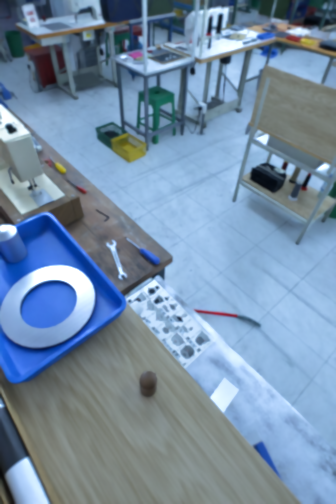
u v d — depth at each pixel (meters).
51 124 3.404
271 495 0.303
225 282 2.031
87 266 0.468
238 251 2.219
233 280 2.044
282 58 5.164
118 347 0.399
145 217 2.432
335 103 1.598
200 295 1.958
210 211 2.502
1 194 1.191
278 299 1.954
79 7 3.390
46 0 4.805
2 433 0.306
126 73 4.500
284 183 2.399
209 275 2.066
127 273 1.087
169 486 0.305
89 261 0.456
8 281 0.459
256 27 3.578
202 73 4.588
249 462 0.320
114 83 4.127
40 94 3.925
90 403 0.354
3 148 1.005
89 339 0.406
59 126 3.379
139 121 3.186
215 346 0.915
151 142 3.206
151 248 1.169
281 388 1.591
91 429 0.336
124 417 0.345
